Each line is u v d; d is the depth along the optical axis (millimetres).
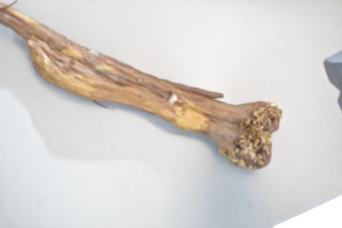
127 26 142
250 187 136
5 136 125
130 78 129
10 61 131
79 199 125
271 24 153
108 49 138
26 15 129
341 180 143
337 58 75
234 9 152
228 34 149
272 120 135
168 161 133
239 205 134
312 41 155
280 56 151
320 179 142
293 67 151
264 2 155
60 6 139
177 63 142
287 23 155
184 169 133
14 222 120
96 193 126
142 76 129
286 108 146
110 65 127
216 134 129
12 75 130
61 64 125
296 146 143
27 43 128
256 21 152
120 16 142
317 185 141
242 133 129
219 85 143
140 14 144
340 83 75
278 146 142
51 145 127
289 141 143
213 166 136
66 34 137
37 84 131
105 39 139
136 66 139
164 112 128
